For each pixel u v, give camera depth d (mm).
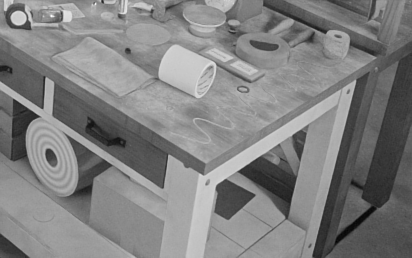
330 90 2186
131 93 2026
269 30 2390
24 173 2688
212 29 2342
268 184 3060
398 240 2919
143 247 2367
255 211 2654
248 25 2447
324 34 2453
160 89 2059
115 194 2374
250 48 2232
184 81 2005
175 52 2034
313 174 2515
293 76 2200
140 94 2027
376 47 2391
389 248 2875
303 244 2620
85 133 2136
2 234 2564
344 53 2310
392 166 2987
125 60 2126
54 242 2417
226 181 2776
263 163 3048
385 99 3807
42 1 2427
